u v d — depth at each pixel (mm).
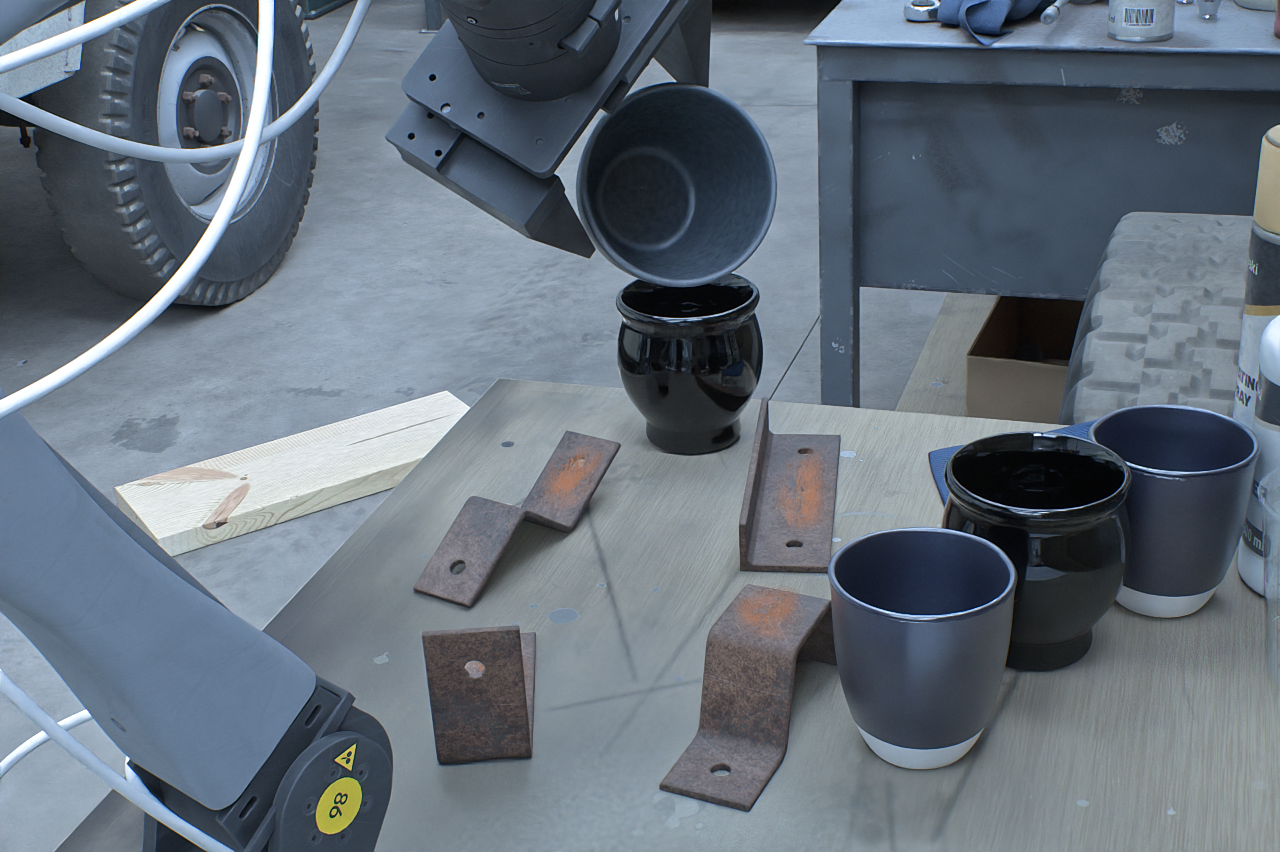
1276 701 857
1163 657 897
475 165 711
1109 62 1841
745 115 787
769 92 4985
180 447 3076
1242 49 1785
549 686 904
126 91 3251
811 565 992
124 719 568
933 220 2021
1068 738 840
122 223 3317
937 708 790
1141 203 1939
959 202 2003
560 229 743
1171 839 770
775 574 993
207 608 560
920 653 775
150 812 550
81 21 3008
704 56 774
